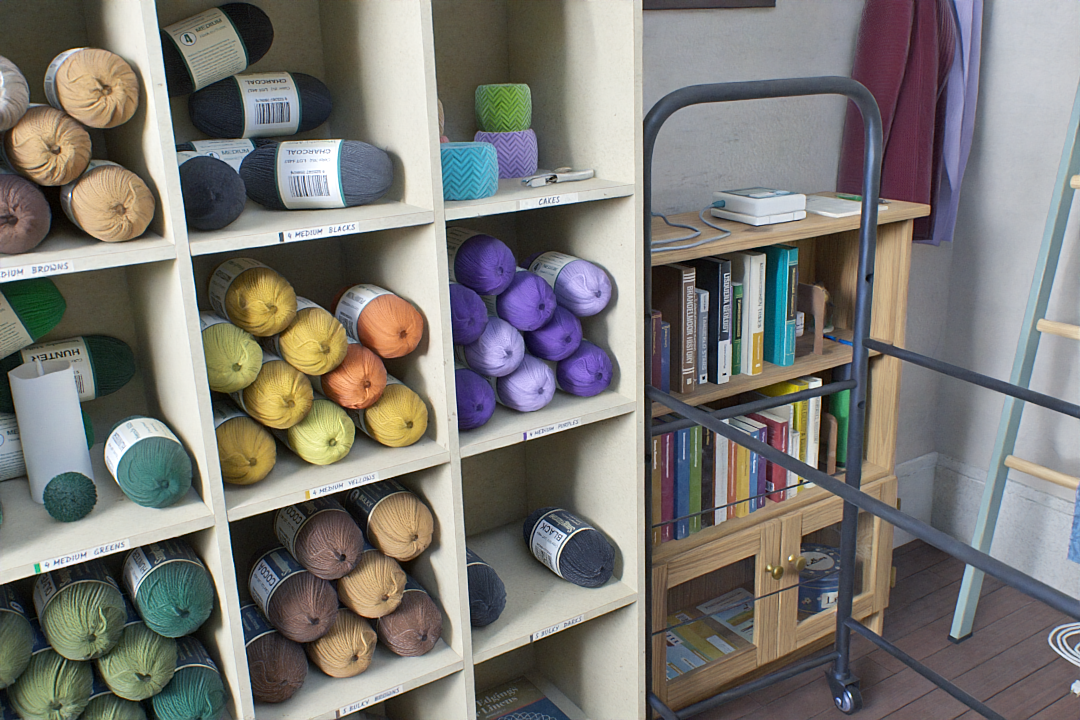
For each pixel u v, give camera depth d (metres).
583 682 1.937
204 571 1.367
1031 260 2.401
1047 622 2.360
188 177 1.207
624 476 1.682
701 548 1.913
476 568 1.623
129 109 1.143
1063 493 2.445
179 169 1.249
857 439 1.908
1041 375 2.436
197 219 1.222
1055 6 2.240
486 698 1.964
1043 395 1.536
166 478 1.257
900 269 2.072
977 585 2.280
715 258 1.887
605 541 1.715
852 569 1.992
